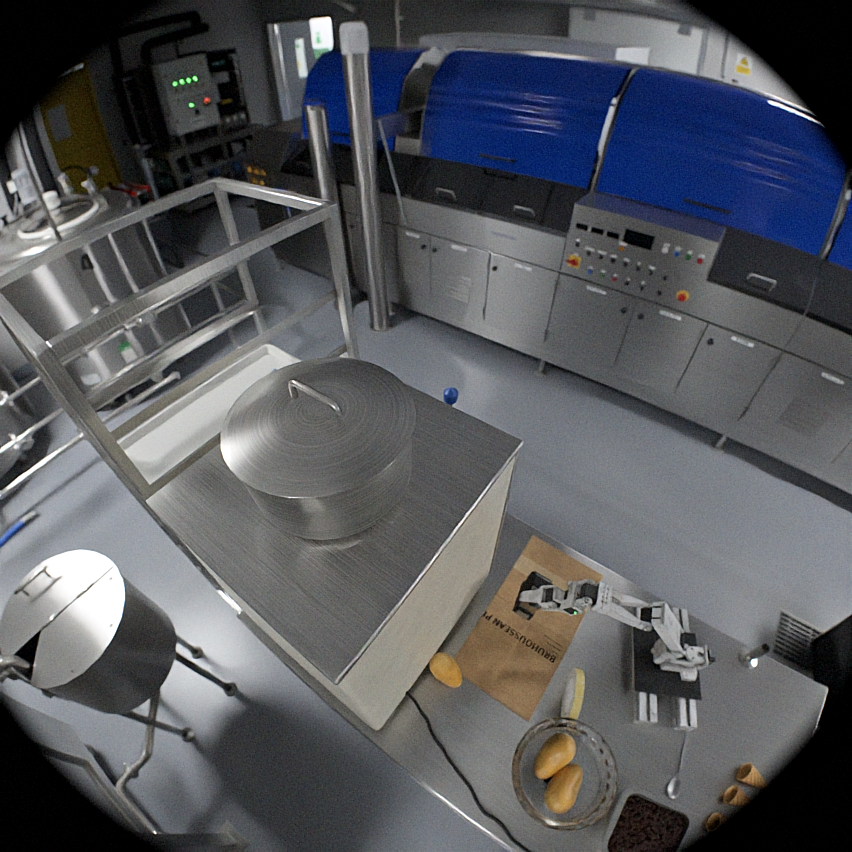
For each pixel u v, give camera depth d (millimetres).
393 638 623
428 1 4412
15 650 961
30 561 2098
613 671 986
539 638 1046
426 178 2737
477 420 775
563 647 1028
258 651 1825
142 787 1428
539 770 766
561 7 3745
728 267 1951
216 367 889
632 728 896
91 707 1101
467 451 725
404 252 3080
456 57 2537
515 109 2364
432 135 2702
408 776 1500
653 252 2078
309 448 546
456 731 913
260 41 6000
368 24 4988
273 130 3347
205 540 619
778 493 2304
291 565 592
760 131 1758
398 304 3734
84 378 2607
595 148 2203
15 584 2000
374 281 3140
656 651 925
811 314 1771
